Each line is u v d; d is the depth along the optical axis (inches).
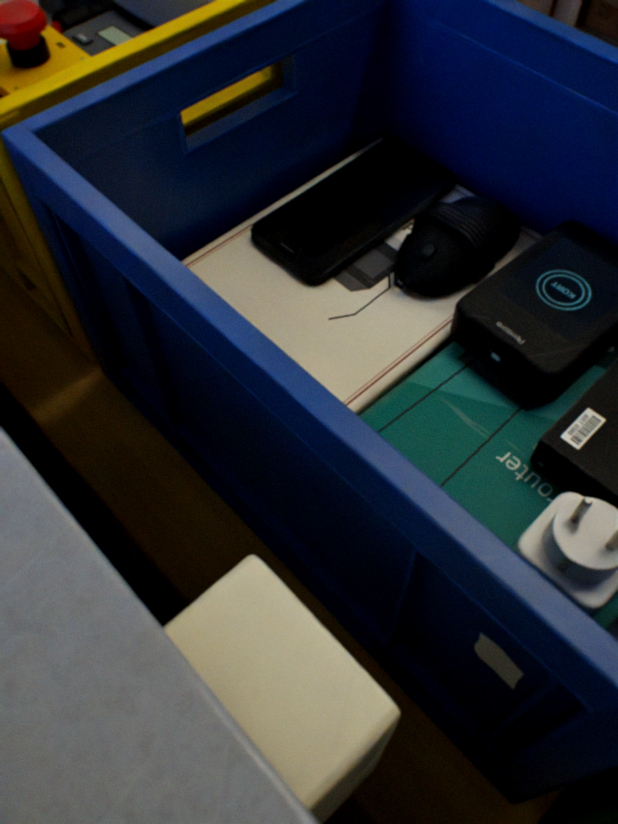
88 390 21.43
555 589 8.98
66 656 7.43
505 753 14.17
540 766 11.99
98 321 17.91
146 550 18.56
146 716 7.10
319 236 18.98
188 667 7.38
